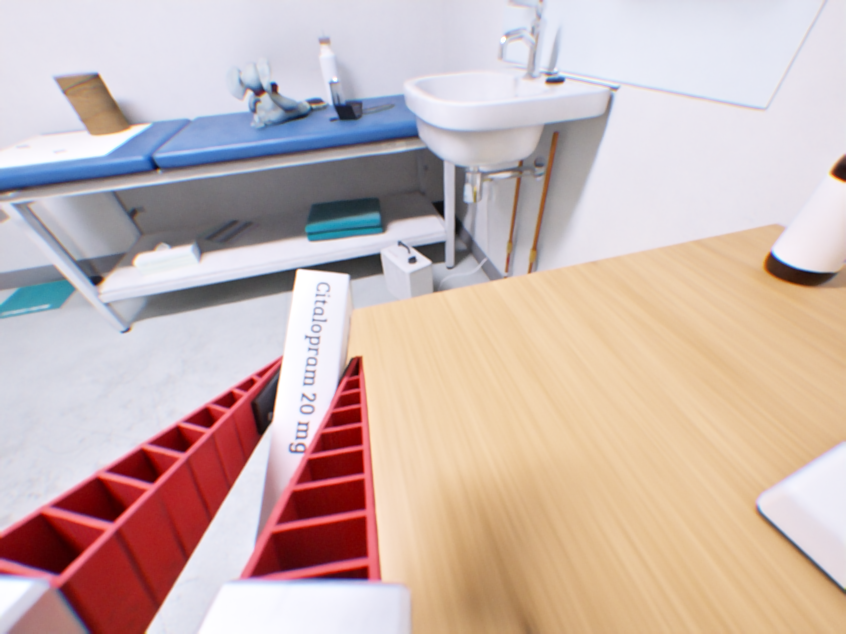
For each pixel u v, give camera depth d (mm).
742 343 317
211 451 91
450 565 202
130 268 1517
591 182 847
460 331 350
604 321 349
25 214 1154
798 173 460
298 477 75
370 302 1581
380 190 2014
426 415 278
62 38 1314
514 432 263
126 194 1702
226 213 1880
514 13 1003
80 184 1125
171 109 1534
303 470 78
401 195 1965
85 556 58
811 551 185
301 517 75
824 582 187
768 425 256
